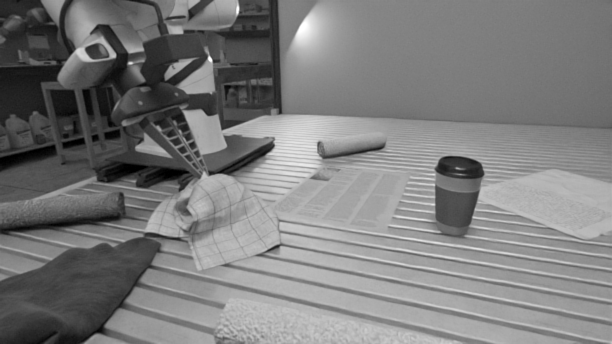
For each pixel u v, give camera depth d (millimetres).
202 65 792
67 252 442
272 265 449
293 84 1554
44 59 3486
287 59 1531
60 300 361
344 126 1304
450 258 461
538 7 1179
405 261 453
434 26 1301
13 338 296
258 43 2577
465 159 515
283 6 1470
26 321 304
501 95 1291
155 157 808
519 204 615
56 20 493
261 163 882
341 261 455
